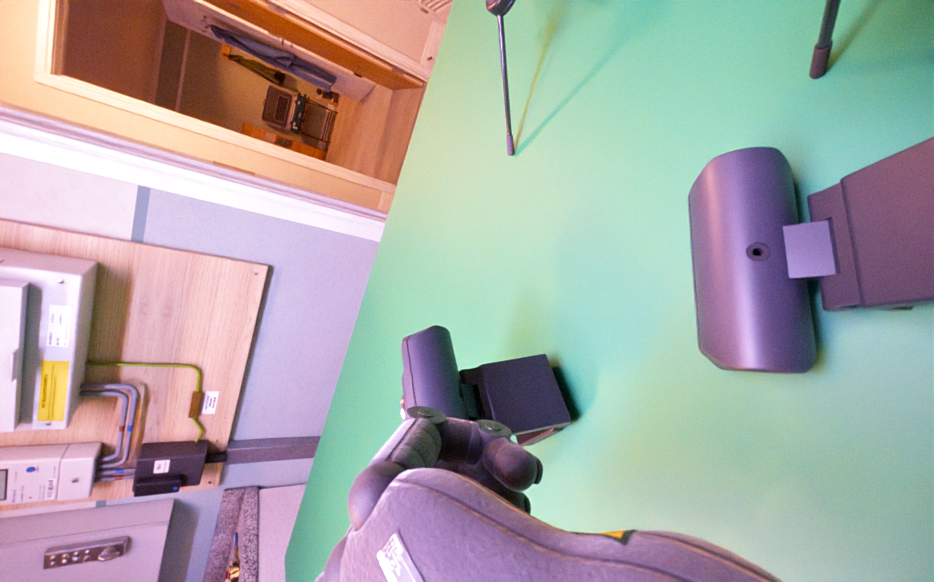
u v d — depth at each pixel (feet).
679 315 0.774
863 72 0.598
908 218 0.428
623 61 1.012
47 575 3.030
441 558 0.251
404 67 9.065
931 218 0.407
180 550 3.827
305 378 3.737
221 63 18.331
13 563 2.880
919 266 0.414
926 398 0.491
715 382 0.698
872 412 0.529
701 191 0.644
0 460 2.657
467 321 1.433
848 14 0.627
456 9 2.051
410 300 1.905
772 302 0.538
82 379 2.762
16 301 2.175
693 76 0.837
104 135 2.538
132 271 2.715
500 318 1.267
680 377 0.752
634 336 0.849
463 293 1.492
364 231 3.390
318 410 3.945
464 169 1.661
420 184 2.055
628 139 0.955
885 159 0.455
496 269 1.334
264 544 3.426
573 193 1.083
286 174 8.680
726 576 0.204
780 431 0.608
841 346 0.566
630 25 1.013
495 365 0.962
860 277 0.473
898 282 0.432
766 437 0.622
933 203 0.406
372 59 8.973
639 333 0.841
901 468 0.499
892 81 0.569
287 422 3.831
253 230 3.030
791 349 0.521
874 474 0.517
